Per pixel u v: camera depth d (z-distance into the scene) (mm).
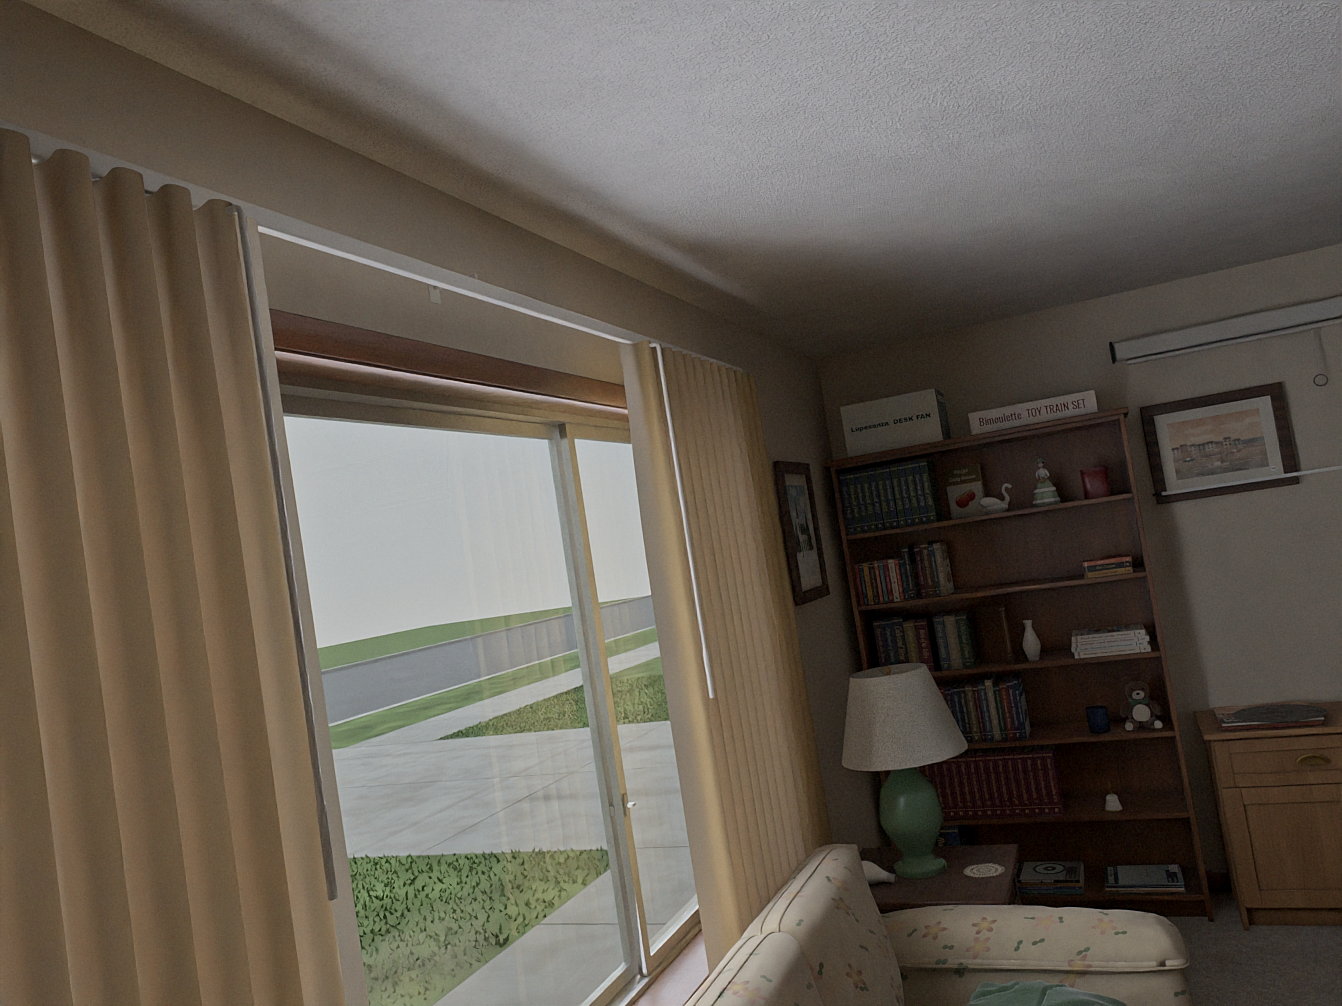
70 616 1005
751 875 2511
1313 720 3573
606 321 2633
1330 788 3547
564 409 2496
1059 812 4022
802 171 2219
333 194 1717
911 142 2148
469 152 1862
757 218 2492
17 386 1023
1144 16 1739
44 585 1004
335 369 1711
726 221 2478
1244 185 2869
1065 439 4230
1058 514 4245
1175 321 4085
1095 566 3969
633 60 1615
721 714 2531
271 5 1327
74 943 1002
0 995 945
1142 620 4127
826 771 3773
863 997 2243
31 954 924
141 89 1386
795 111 1902
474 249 2099
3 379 1039
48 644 1004
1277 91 2186
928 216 2694
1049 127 2186
